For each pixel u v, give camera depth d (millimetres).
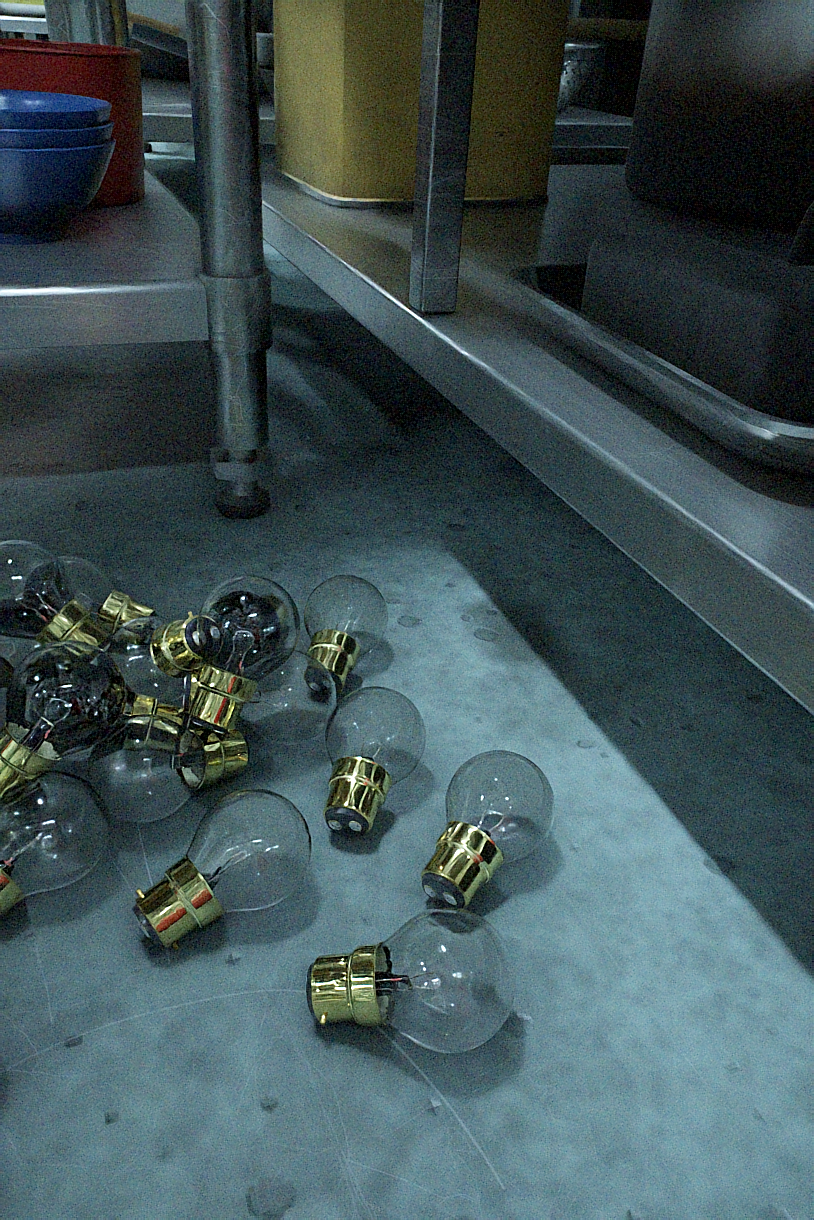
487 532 673
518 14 859
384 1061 328
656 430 433
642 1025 345
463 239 791
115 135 748
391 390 920
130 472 729
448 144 537
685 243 488
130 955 360
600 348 479
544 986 357
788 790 456
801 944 380
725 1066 334
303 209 871
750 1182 301
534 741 478
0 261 597
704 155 903
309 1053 329
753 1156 308
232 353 604
